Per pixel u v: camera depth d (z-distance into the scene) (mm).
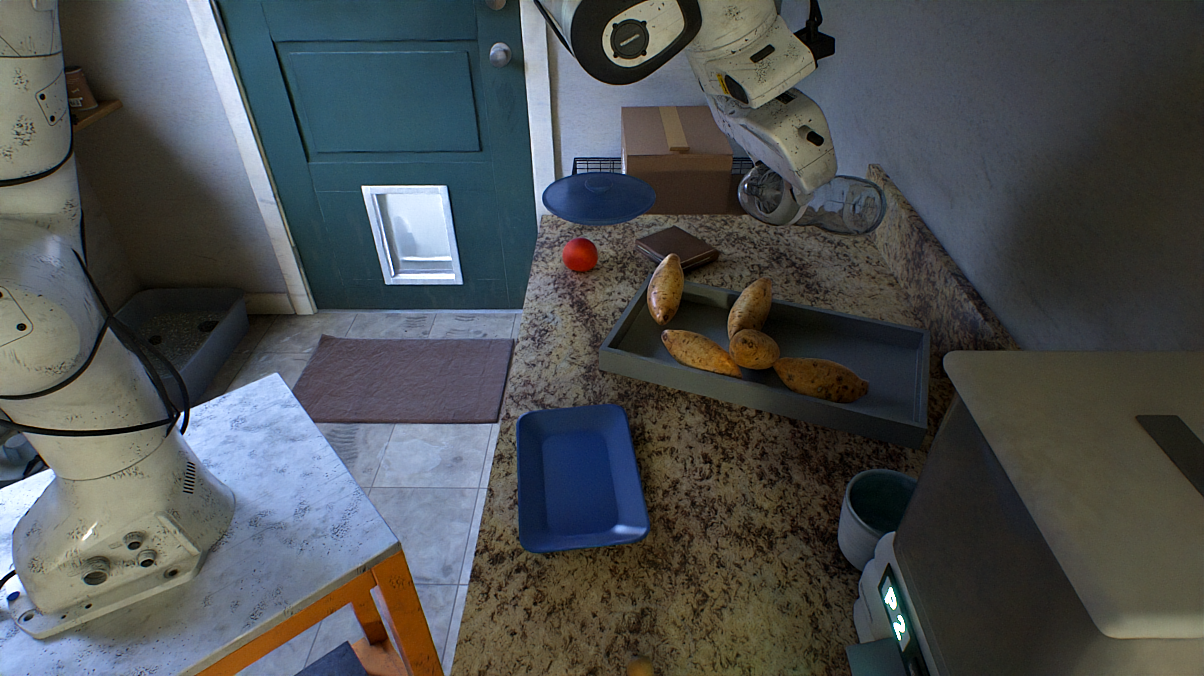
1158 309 565
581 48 563
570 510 698
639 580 639
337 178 2232
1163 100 559
